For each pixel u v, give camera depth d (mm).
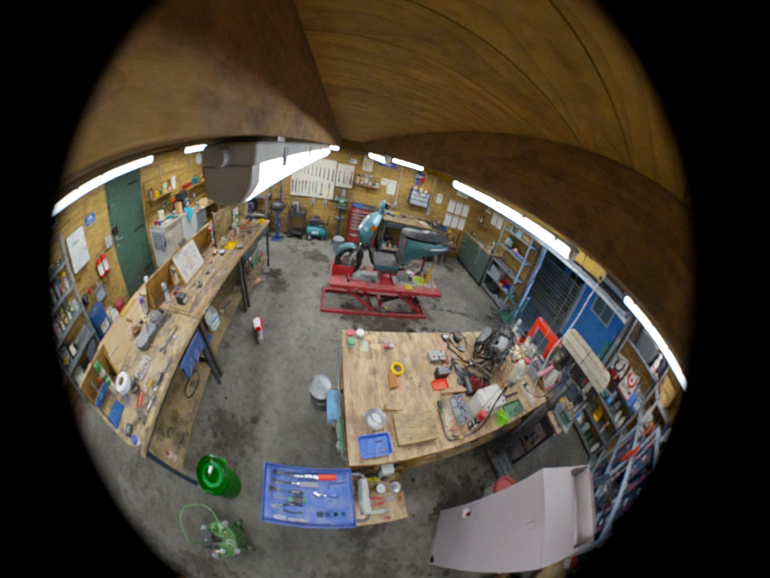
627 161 96
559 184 271
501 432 1592
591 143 158
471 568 394
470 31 123
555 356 1187
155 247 2243
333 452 1565
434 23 132
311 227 4884
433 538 936
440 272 5206
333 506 691
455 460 1629
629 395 834
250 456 1255
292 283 3495
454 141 682
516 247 4301
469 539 624
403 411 1262
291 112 259
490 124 415
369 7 125
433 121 651
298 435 1605
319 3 116
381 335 1823
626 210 124
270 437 1487
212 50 52
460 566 470
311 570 582
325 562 678
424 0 97
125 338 728
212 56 55
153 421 531
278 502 619
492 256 4732
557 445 1568
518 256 3854
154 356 838
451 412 1293
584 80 70
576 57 54
